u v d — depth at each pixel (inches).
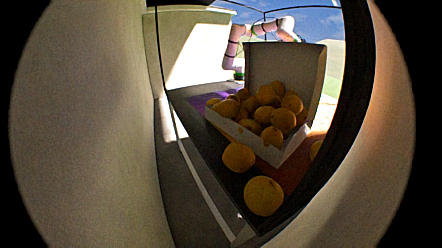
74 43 6.03
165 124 88.05
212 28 134.90
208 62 157.45
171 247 20.35
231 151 10.87
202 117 22.65
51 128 4.02
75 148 7.23
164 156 58.50
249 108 17.60
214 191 41.17
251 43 19.98
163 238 19.80
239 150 10.58
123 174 17.47
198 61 151.18
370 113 9.04
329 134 2.08
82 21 5.83
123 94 28.49
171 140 70.28
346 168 12.20
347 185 6.97
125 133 24.89
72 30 4.60
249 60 22.18
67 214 2.84
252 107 17.31
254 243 23.19
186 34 126.86
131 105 35.60
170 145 66.18
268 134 11.78
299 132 13.58
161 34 114.49
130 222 12.08
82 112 9.55
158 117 99.89
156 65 130.92
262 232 5.93
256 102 17.15
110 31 17.26
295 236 9.57
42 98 2.76
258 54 19.82
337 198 7.45
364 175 4.02
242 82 49.28
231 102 15.57
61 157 4.79
